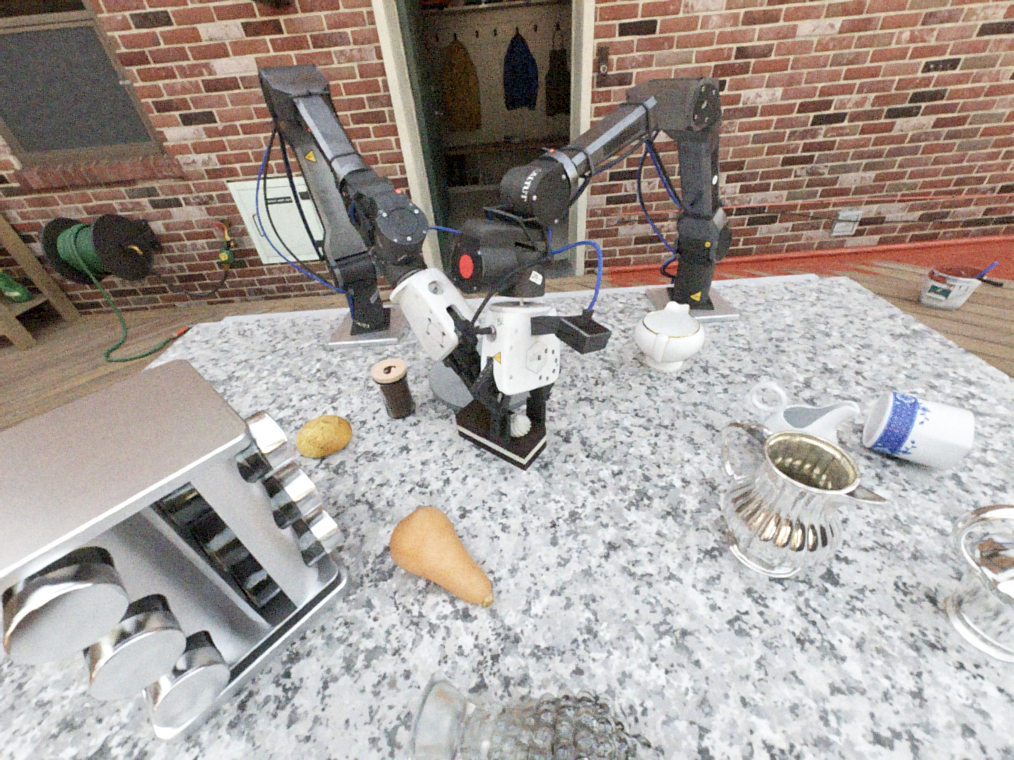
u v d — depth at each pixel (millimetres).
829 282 885
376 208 472
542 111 4929
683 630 378
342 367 763
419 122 2594
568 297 919
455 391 661
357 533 483
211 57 2132
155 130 2343
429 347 558
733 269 2795
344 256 756
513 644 379
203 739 340
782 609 386
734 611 387
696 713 330
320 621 408
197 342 881
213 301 2962
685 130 543
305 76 601
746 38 2149
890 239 2829
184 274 2837
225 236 2608
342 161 545
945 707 322
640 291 923
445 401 646
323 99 589
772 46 2172
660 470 523
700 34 2134
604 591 410
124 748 339
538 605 404
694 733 321
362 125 2337
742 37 2146
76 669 389
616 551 442
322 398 693
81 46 2117
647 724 327
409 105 2420
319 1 2015
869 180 2592
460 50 4466
